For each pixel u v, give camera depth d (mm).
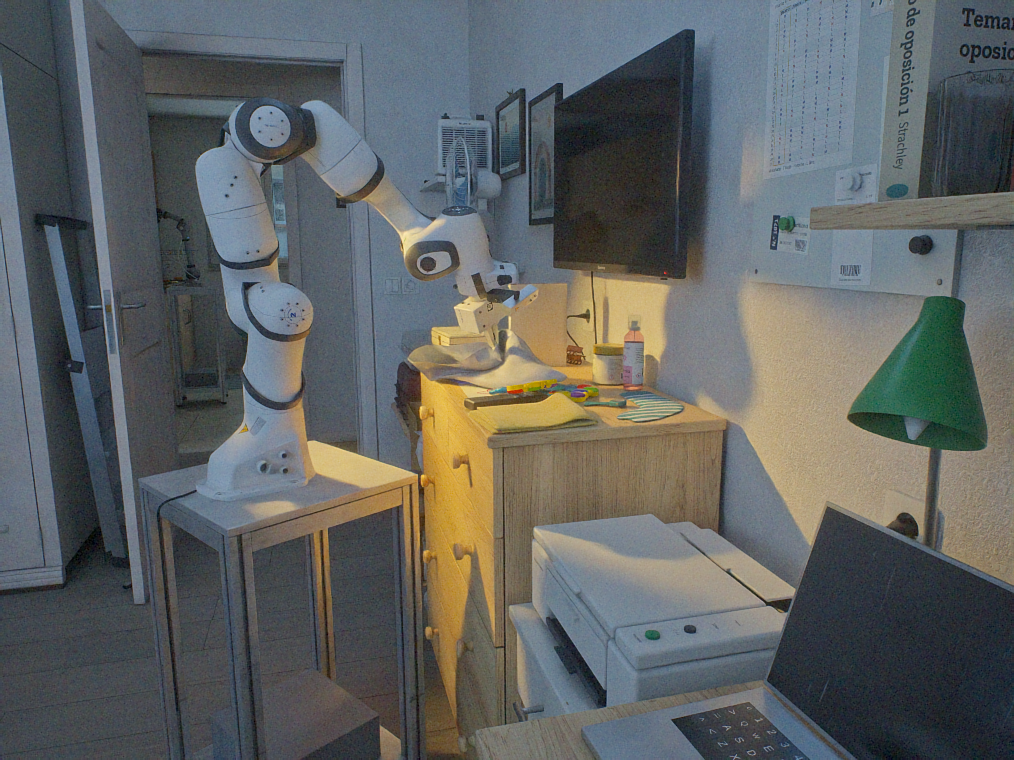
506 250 2889
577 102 1802
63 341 2852
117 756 1817
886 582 706
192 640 2350
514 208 2744
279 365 1380
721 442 1366
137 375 2664
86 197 3061
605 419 1347
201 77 4154
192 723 1941
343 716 1568
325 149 1359
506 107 2734
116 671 2181
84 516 2987
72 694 2070
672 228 1363
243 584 1244
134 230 2738
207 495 1356
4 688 2101
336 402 4667
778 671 800
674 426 1321
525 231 2620
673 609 954
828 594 765
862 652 711
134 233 2736
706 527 1390
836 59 1035
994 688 592
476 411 1364
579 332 2137
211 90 4166
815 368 1131
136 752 1831
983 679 601
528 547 1302
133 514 2518
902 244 937
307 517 1313
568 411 1311
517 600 1315
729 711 774
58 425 2748
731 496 1384
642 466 1332
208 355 7528
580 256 1839
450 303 3532
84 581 2770
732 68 1306
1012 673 582
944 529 911
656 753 711
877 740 673
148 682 2125
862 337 1030
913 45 665
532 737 753
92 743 1866
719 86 1350
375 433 3533
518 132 2599
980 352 848
